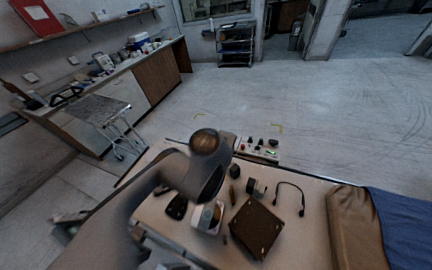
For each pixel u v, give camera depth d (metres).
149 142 2.201
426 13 4.030
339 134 1.726
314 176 0.699
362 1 4.388
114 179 1.822
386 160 1.423
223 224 0.596
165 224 0.633
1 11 1.435
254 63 3.615
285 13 4.563
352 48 3.279
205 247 0.552
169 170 0.316
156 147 0.981
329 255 0.481
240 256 0.517
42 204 1.741
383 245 0.424
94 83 1.863
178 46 3.462
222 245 0.548
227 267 0.503
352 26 4.307
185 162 0.322
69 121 1.659
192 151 0.280
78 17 1.967
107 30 2.314
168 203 0.696
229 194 0.677
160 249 1.224
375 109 1.904
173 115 2.603
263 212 0.507
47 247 1.388
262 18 2.988
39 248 1.393
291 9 4.444
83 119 1.216
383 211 0.474
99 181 1.840
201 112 2.522
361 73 2.532
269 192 0.654
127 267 0.155
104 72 2.096
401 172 1.325
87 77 2.007
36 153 1.849
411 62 2.510
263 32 3.154
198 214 0.613
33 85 1.717
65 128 1.638
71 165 2.136
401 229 0.438
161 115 2.669
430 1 3.866
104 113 1.228
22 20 1.558
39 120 1.657
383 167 1.382
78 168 2.067
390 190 1.242
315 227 0.539
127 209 0.231
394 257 0.400
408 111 1.792
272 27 4.989
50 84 1.831
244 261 0.506
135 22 2.712
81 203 1.661
